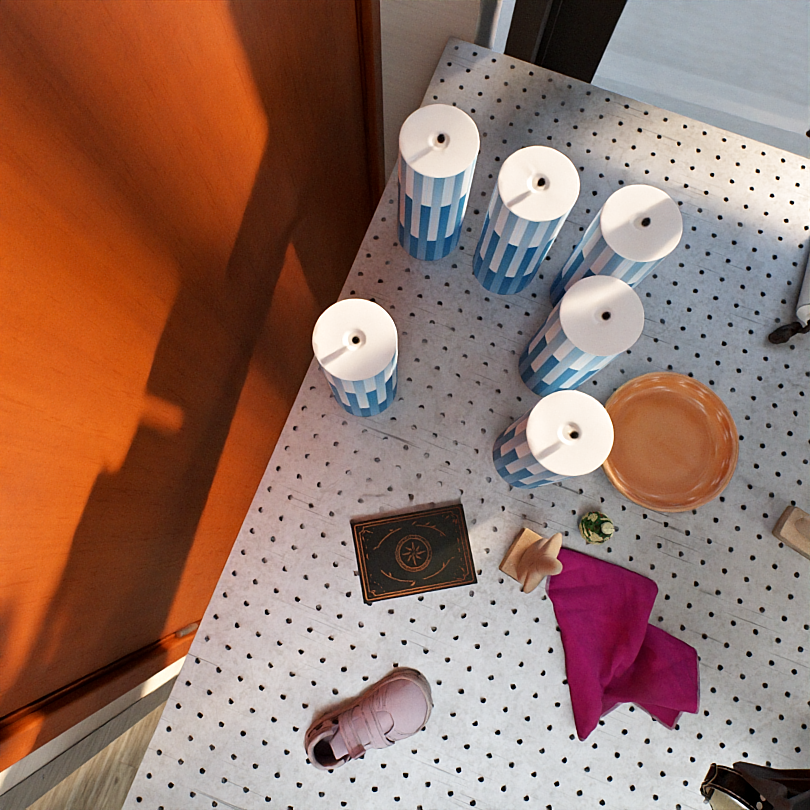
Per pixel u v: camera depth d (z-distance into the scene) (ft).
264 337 3.411
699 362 2.670
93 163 1.563
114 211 1.715
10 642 1.965
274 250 3.082
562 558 2.517
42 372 1.654
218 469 3.430
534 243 2.224
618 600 2.496
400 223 2.576
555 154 2.099
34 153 1.365
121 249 1.810
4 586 1.826
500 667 2.480
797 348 2.678
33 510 1.836
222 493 3.665
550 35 3.430
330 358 1.991
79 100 1.441
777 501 2.578
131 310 1.980
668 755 2.428
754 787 1.561
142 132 1.715
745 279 2.727
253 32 2.122
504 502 2.581
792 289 2.719
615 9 3.224
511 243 2.250
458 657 2.487
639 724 2.446
